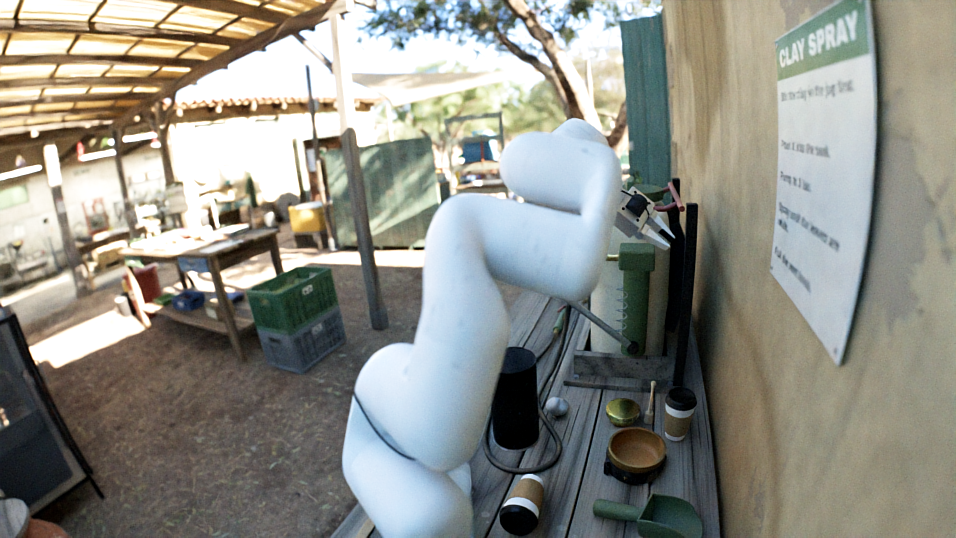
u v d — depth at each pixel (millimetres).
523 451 799
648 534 522
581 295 383
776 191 469
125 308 3714
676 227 922
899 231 193
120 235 5542
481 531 611
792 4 327
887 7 165
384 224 5327
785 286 409
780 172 423
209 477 1577
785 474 352
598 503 609
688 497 612
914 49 149
